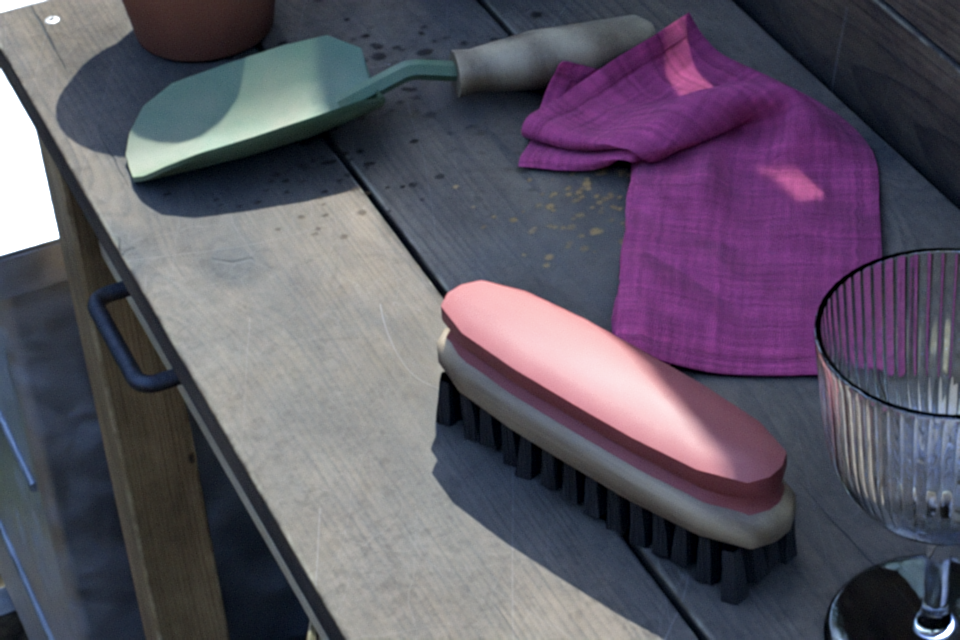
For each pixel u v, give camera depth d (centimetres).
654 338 113.1
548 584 101.7
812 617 100.1
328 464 107.8
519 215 123.4
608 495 103.3
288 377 112.8
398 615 100.2
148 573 160.7
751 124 128.7
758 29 138.4
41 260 153.5
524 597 101.0
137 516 157.6
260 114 129.2
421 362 113.7
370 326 115.9
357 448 108.7
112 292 134.0
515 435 106.8
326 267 119.8
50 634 189.4
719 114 126.6
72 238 144.4
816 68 135.6
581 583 101.7
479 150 128.2
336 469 107.6
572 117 128.9
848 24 130.5
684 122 125.8
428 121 130.5
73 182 127.4
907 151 128.8
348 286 118.5
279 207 124.0
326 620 101.4
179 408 154.8
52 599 180.4
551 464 105.4
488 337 104.8
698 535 102.1
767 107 127.6
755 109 127.5
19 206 156.1
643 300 115.1
